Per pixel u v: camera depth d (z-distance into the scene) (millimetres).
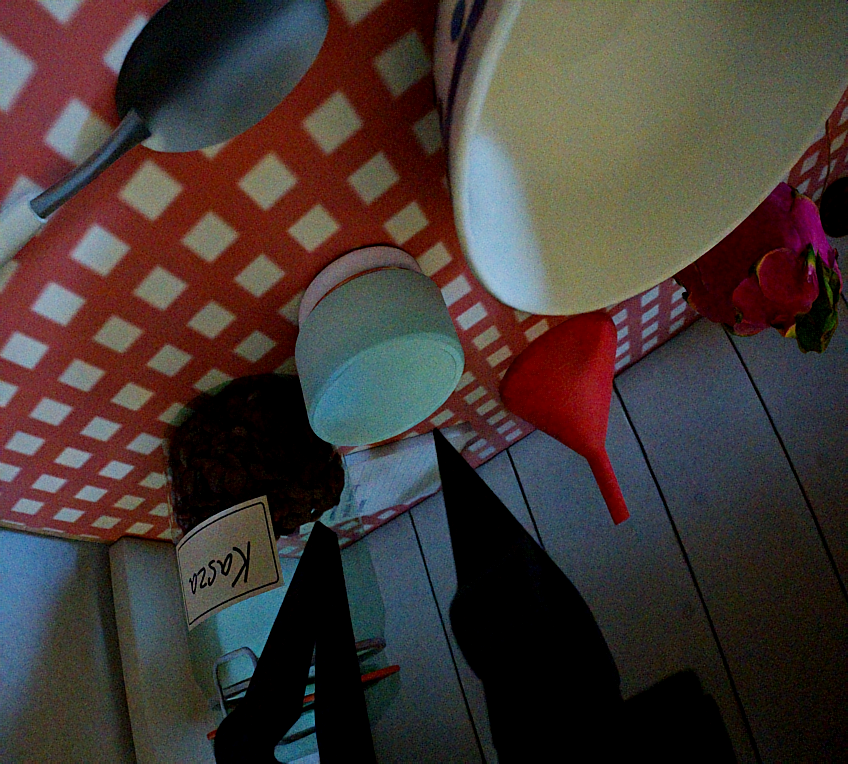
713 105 164
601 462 347
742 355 415
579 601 130
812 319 199
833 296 191
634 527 428
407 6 142
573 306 170
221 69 132
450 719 458
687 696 76
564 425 354
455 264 250
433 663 479
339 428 226
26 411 204
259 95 138
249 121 140
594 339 342
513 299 151
